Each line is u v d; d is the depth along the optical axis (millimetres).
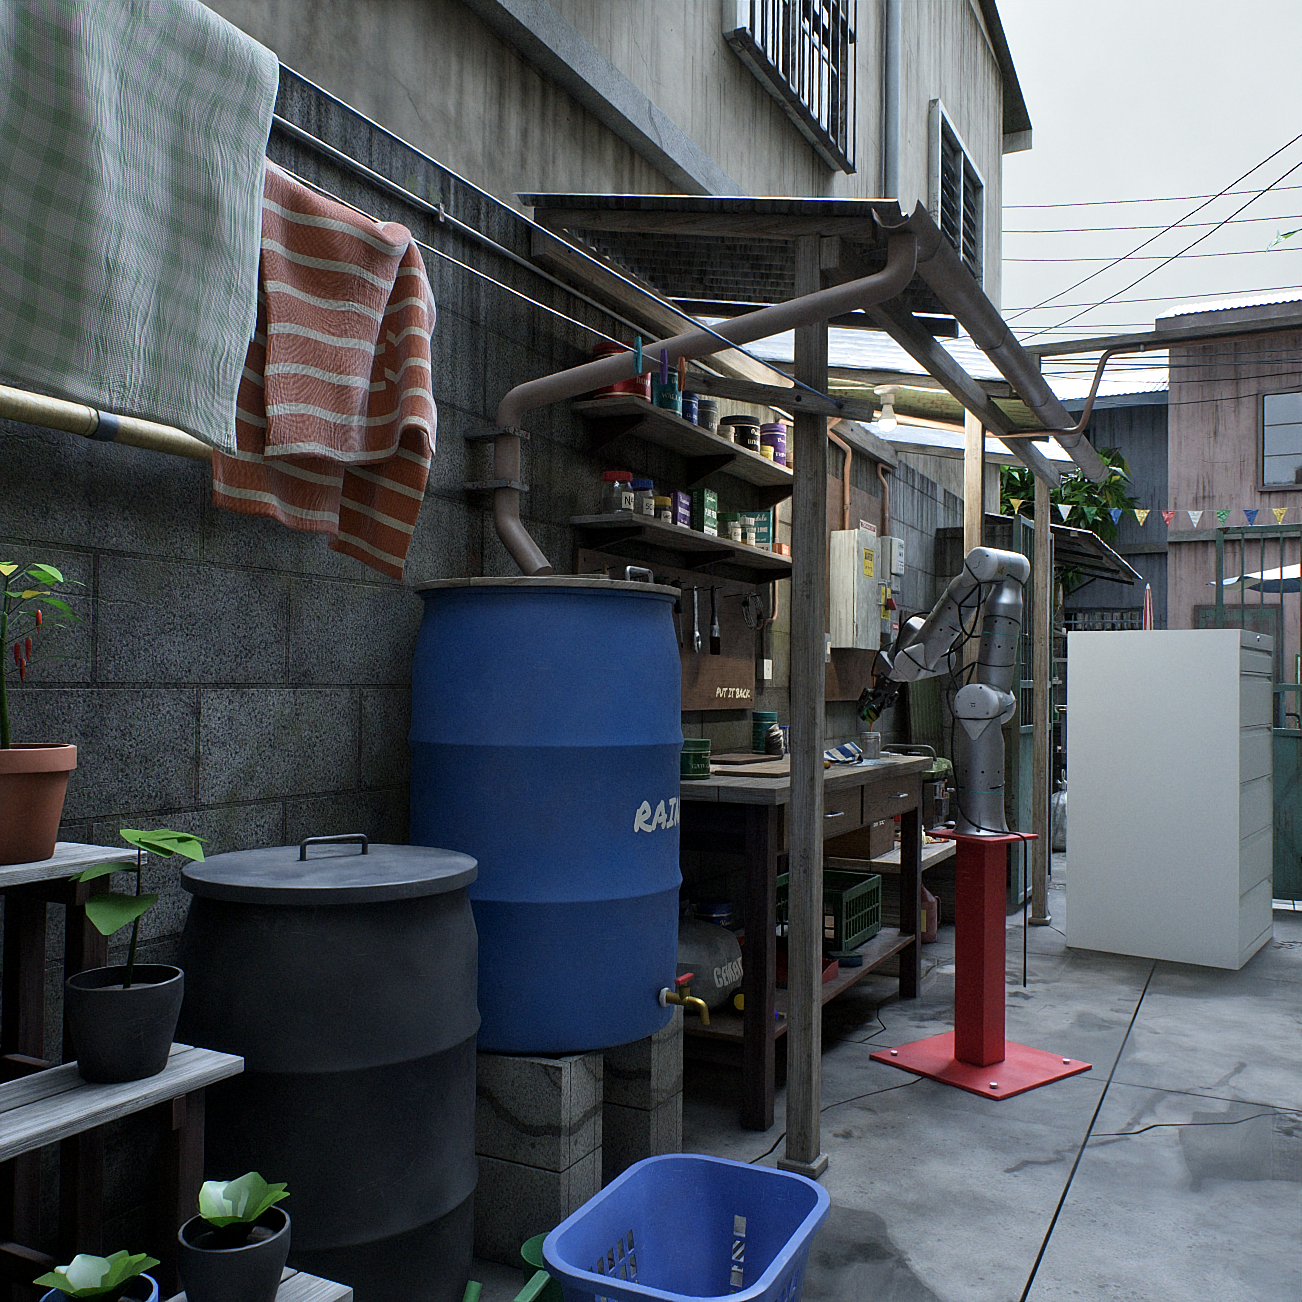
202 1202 1441
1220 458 14381
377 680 2436
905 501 6027
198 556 2026
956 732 6524
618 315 3311
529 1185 2139
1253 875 4760
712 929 3148
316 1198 1698
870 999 4020
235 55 1014
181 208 970
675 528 3240
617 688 2211
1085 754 4857
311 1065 1695
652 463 3531
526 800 2162
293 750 2226
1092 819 4835
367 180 2406
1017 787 5575
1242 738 4572
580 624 2195
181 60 971
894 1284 2108
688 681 3709
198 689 2027
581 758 2176
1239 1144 2778
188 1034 1771
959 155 7577
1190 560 14507
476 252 2739
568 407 3103
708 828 2913
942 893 5364
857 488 5314
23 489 1740
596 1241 1808
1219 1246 2267
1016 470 15517
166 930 1969
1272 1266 2191
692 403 3431
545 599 2192
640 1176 1961
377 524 1700
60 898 1581
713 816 2908
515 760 2165
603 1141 2469
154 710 1946
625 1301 1573
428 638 2292
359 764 2388
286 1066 1692
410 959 1767
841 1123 2879
